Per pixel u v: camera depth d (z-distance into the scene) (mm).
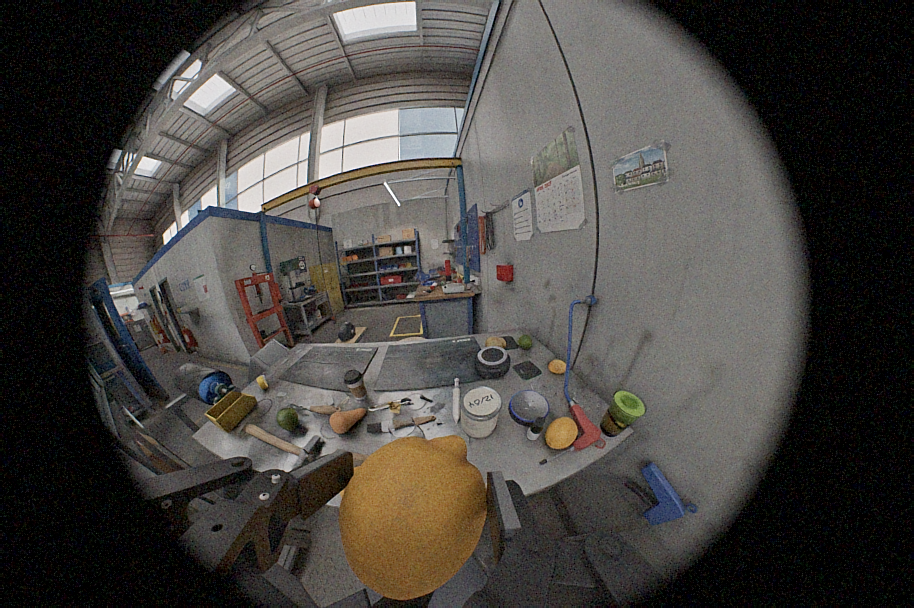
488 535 325
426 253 4746
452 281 2622
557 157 415
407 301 4787
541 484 179
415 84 2759
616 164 220
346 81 2299
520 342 671
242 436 189
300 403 383
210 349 1287
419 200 4239
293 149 3018
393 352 733
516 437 306
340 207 4073
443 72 2637
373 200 4164
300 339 2543
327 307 3540
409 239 4019
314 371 554
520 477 205
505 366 518
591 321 434
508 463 243
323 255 3811
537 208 648
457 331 2062
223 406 214
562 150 377
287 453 208
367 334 2807
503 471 227
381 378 555
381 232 4410
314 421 331
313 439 261
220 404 206
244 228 1348
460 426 364
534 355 634
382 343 832
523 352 668
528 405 373
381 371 596
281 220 2137
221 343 1294
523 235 829
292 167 3267
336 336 2721
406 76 2598
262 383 382
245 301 1328
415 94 2965
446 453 59
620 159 203
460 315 1999
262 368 676
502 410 400
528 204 710
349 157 3582
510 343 750
